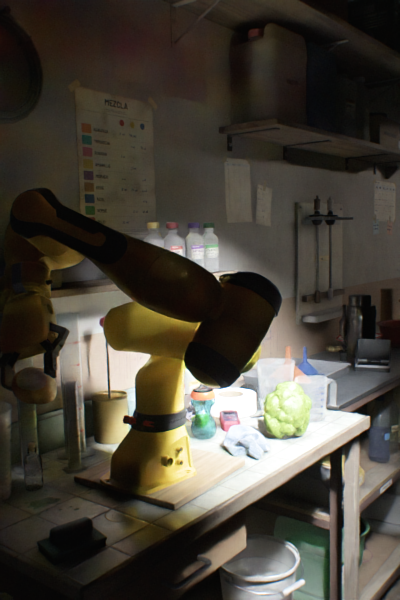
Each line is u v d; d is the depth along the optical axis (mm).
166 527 1145
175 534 1117
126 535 1118
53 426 1581
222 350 1011
